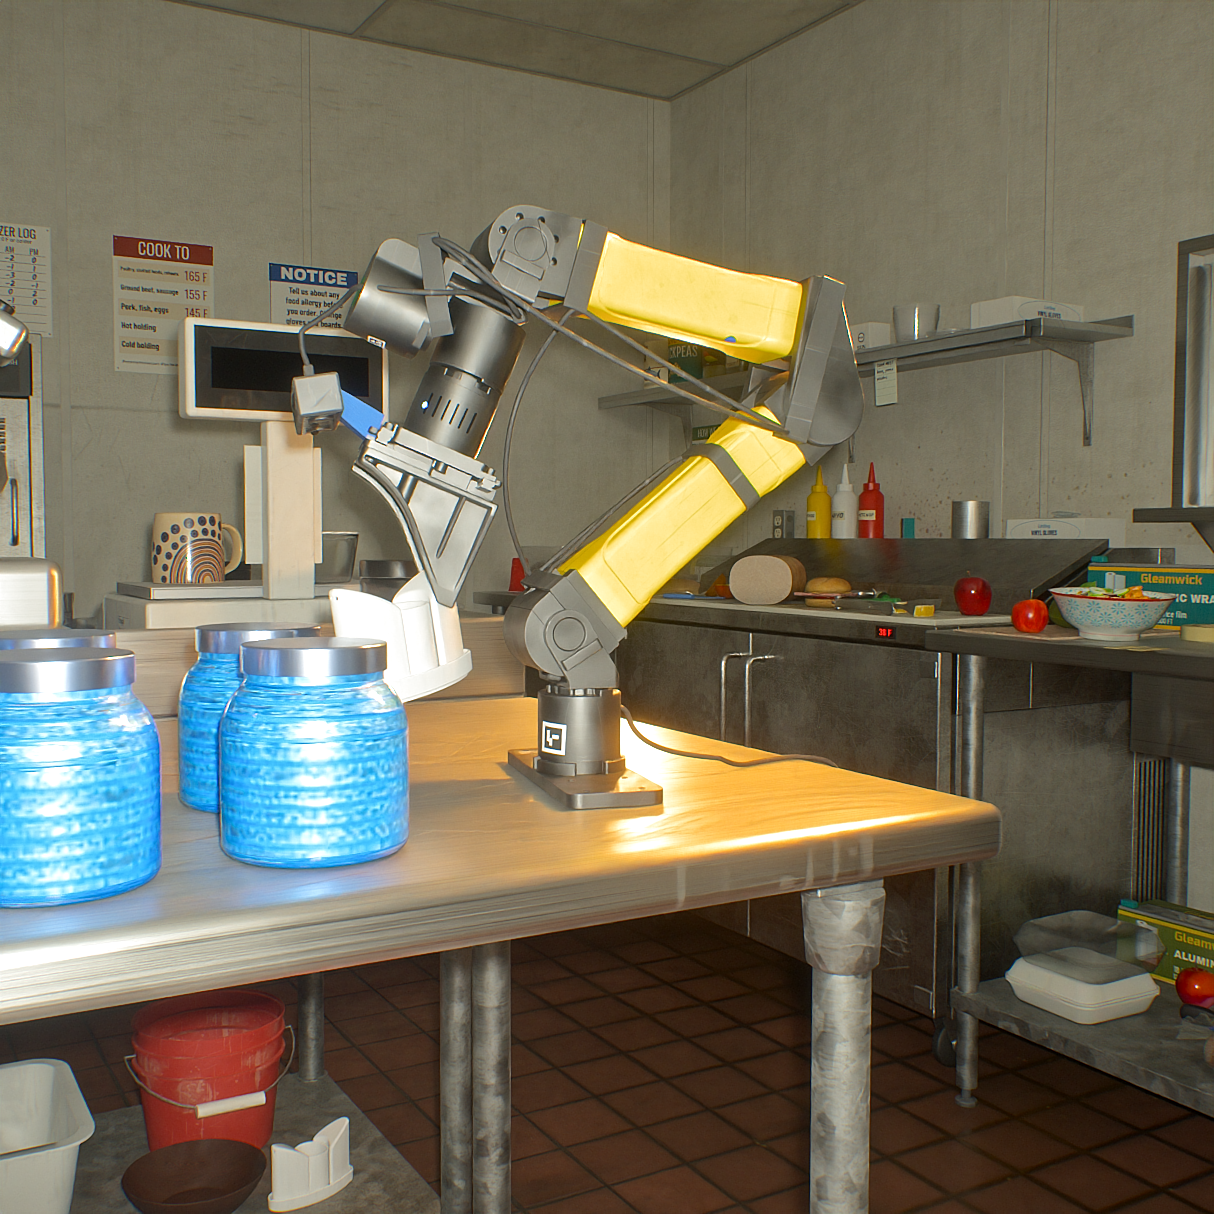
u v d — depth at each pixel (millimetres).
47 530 3636
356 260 4043
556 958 3400
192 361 1589
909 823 871
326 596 1750
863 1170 927
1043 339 3000
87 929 619
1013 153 3266
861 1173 926
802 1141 2370
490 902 714
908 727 2626
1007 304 2943
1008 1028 2403
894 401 3215
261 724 721
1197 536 2852
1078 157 3097
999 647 2340
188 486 3822
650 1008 3040
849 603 2830
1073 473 3133
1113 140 3012
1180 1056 2202
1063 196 3138
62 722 650
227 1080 1800
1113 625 2210
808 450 1002
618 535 972
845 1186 923
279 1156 1685
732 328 986
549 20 3870
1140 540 2977
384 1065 2708
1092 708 2773
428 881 706
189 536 1732
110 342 3696
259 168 3881
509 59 4185
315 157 3964
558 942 3535
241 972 648
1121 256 3001
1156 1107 2515
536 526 4398
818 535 3689
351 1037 2860
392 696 761
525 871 731
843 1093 919
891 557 3223
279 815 719
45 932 612
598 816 869
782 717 2976
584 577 952
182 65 3758
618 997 3111
